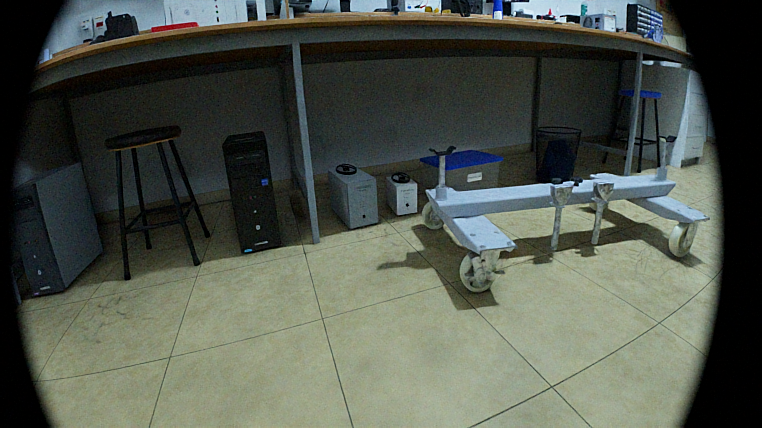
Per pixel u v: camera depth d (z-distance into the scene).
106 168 1.880
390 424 0.637
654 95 1.963
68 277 1.218
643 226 1.332
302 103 1.259
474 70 2.491
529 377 0.704
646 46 1.772
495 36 1.437
